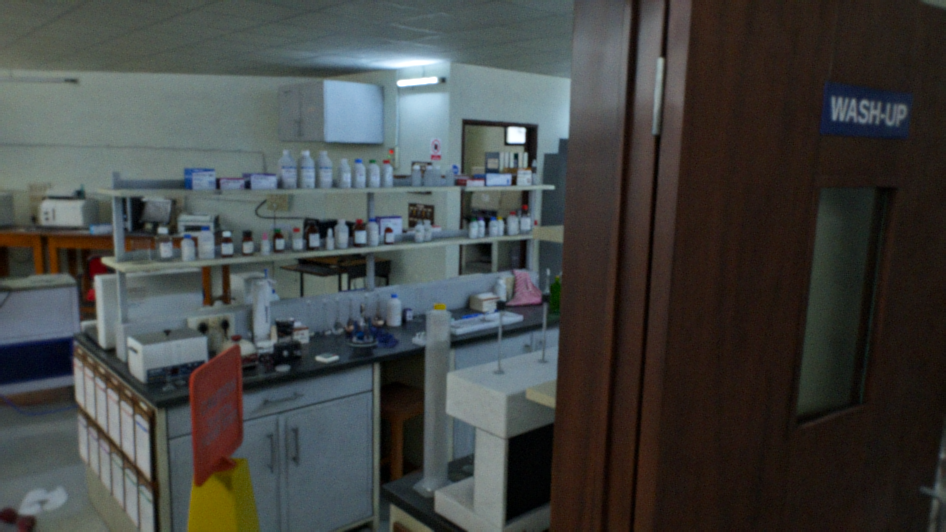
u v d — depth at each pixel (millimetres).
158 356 2703
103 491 3255
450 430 3533
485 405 1513
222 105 7661
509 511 1546
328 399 3027
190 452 2649
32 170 7771
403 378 3762
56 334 4743
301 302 3448
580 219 1073
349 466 3151
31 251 7921
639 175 986
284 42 5217
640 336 1010
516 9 3844
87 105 7657
